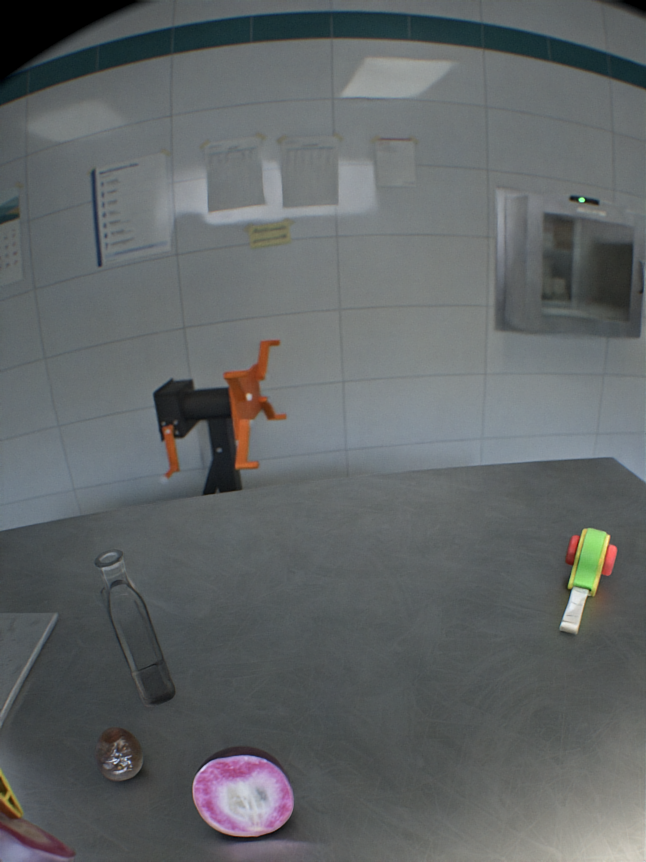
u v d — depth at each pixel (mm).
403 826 430
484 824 428
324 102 1480
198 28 1165
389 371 2167
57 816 417
